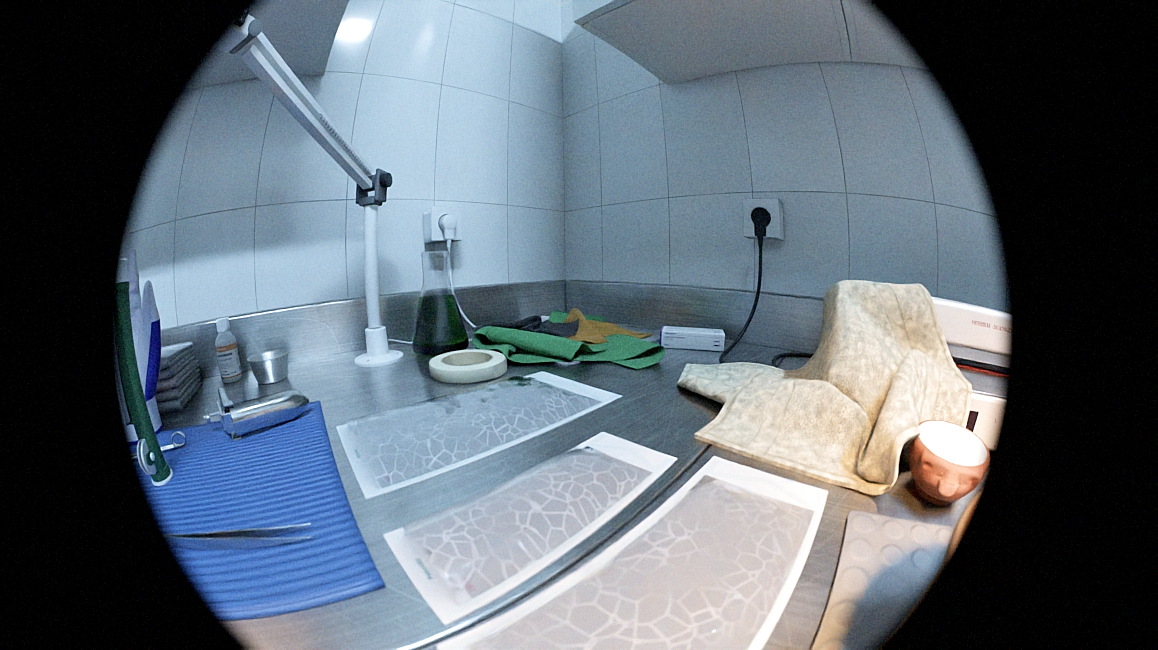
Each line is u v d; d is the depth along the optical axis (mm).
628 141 750
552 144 880
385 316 619
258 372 353
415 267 673
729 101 542
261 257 436
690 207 670
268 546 109
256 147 374
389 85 537
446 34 585
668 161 684
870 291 247
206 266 348
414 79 572
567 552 153
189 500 103
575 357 516
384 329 515
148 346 146
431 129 635
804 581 102
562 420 316
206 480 134
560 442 276
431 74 596
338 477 195
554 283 924
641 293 773
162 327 277
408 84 567
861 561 93
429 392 386
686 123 629
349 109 494
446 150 672
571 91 848
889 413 147
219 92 258
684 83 603
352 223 560
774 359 463
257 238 423
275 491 158
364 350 586
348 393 366
